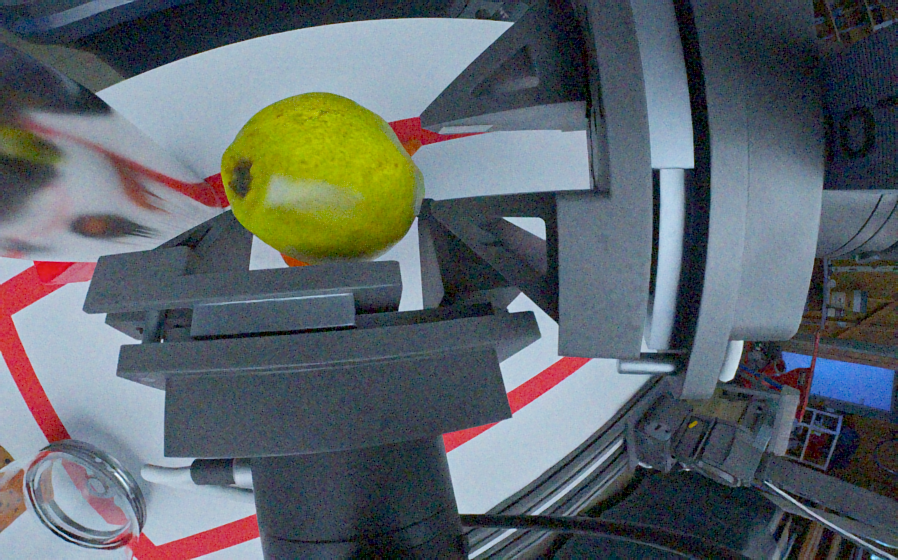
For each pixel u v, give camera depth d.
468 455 0.345
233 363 0.053
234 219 0.093
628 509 1.476
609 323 0.050
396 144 0.094
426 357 0.068
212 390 0.052
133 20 0.158
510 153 0.349
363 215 0.083
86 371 0.175
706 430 0.367
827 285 2.340
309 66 0.251
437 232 0.114
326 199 0.075
